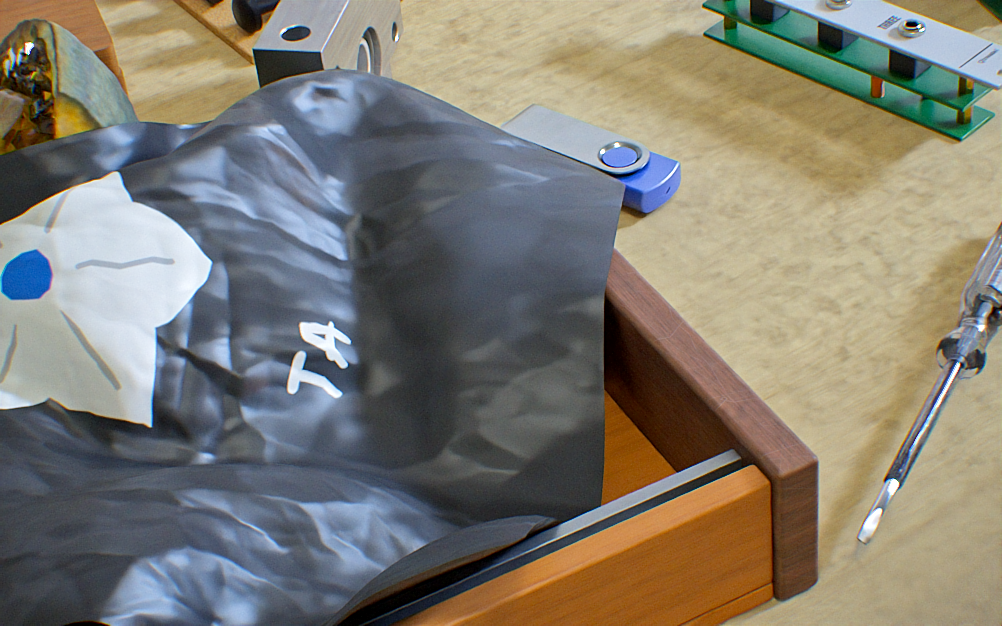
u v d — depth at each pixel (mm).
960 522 494
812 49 644
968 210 591
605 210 529
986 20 670
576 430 506
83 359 497
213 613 433
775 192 607
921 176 606
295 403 511
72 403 498
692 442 492
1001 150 613
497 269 520
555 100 656
